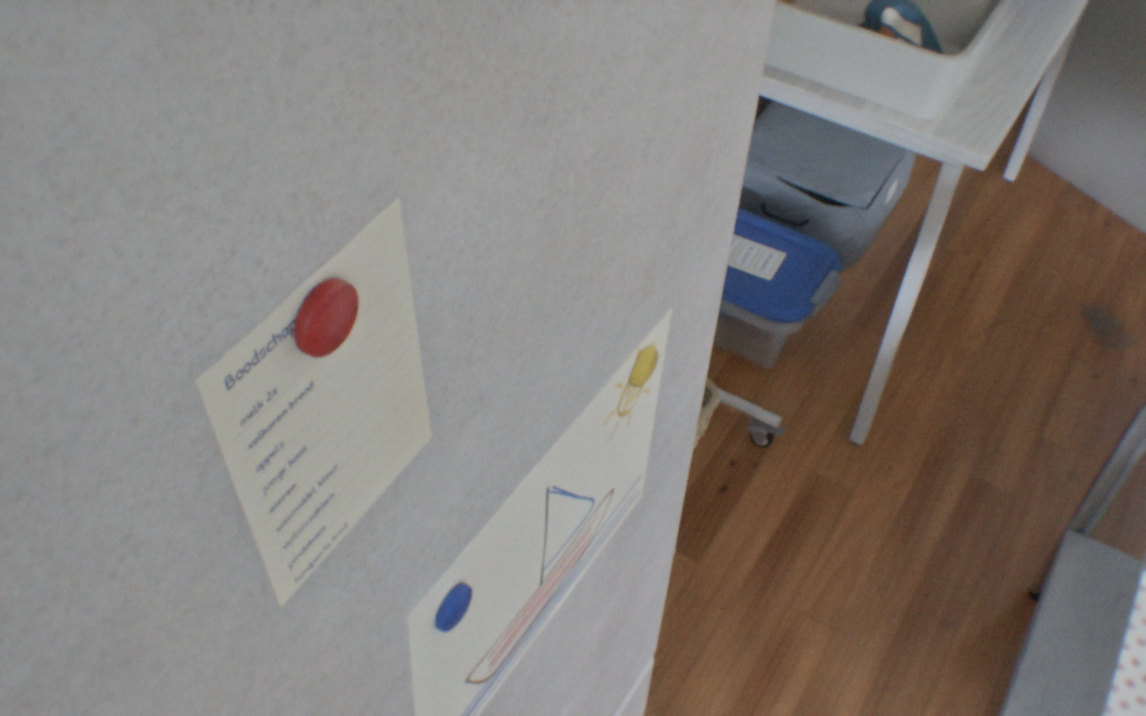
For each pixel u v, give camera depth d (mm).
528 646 825
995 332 2693
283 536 450
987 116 1896
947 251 2890
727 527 2267
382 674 604
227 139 329
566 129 524
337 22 350
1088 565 1968
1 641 334
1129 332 2716
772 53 1944
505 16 435
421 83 404
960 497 2348
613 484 844
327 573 499
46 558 336
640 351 765
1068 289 2812
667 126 636
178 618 411
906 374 2583
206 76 311
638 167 623
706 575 2187
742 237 2570
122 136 294
